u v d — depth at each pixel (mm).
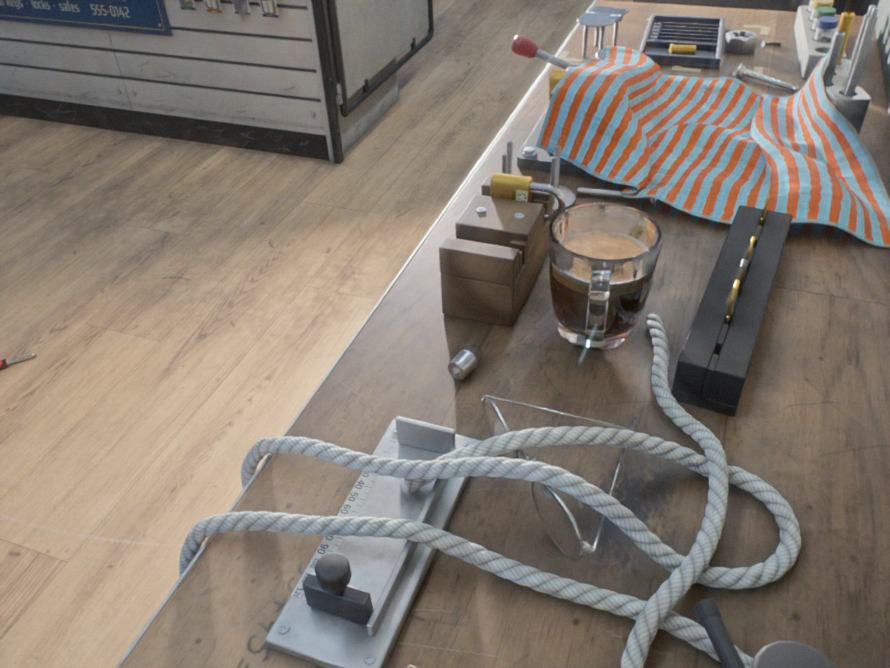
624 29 1140
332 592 394
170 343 1988
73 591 1430
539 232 632
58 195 2643
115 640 1350
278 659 401
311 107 2645
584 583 428
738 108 901
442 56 3540
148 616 1383
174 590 438
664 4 1224
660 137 840
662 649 397
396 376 568
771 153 758
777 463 489
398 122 2995
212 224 2448
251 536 462
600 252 561
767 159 764
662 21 1144
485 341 595
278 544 457
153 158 2837
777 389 541
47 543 1517
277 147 2810
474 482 487
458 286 599
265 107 2713
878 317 597
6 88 3106
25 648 1346
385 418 534
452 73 3371
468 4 4139
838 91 786
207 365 1914
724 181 738
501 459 431
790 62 1012
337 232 2379
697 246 685
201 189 2634
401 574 424
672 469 489
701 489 475
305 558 448
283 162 2767
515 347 588
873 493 468
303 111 2667
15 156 2898
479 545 431
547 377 560
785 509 447
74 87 2974
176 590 436
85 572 1461
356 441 519
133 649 411
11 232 2461
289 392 1825
